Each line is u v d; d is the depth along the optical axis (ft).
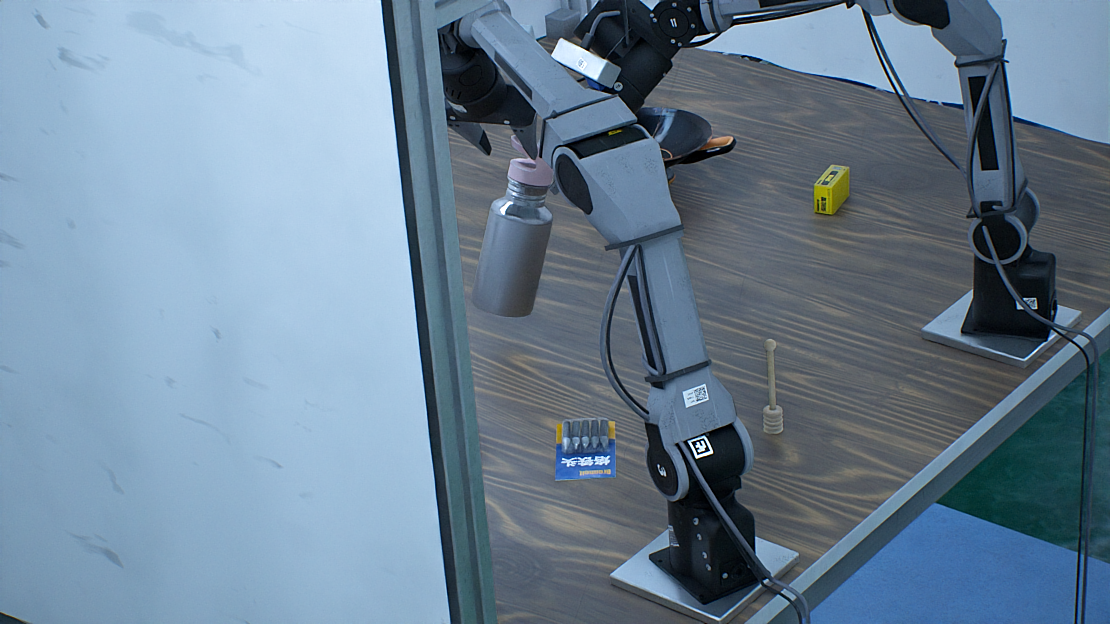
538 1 11.180
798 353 8.393
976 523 11.035
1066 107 9.833
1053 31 9.735
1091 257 8.881
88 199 6.031
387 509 5.816
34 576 7.122
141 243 5.967
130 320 6.139
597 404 8.177
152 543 6.557
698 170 9.812
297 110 5.357
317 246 5.529
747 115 10.277
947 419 7.925
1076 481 12.661
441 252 5.410
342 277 5.524
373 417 5.686
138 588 6.755
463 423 5.630
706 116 10.298
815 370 8.278
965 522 11.049
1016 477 12.738
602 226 6.853
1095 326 8.469
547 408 8.177
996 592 10.540
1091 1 9.526
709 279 8.942
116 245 6.031
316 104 5.307
